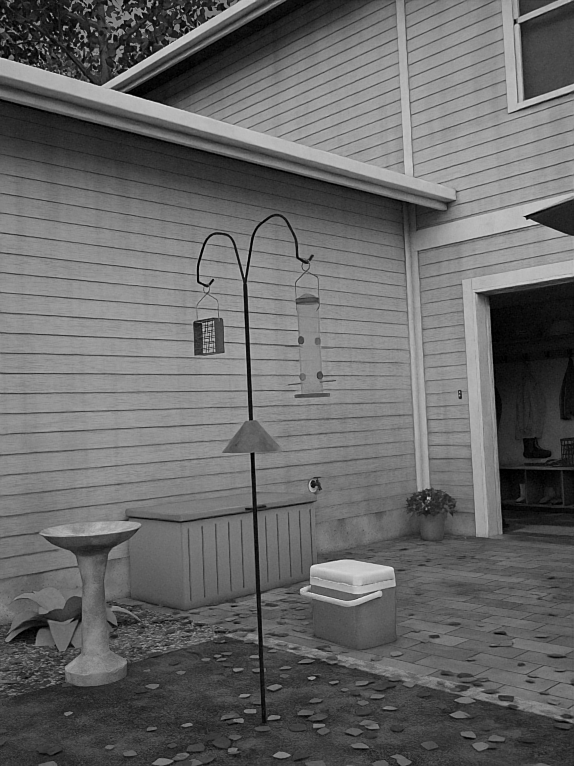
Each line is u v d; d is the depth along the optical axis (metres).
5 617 4.468
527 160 6.449
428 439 7.137
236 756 2.565
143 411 5.183
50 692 3.271
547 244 6.326
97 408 4.946
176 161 5.496
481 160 6.750
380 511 6.755
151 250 5.300
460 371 6.898
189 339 5.472
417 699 3.002
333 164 5.839
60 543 3.319
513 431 8.751
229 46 9.056
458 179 6.913
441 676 3.244
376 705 2.959
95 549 3.366
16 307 4.622
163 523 4.717
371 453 6.724
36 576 4.609
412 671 3.323
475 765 2.422
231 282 5.773
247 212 5.921
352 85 7.768
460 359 6.897
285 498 5.184
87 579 3.421
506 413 8.811
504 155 6.595
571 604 4.322
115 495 4.997
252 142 5.291
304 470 6.165
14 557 4.524
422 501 6.855
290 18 8.370
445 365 7.004
